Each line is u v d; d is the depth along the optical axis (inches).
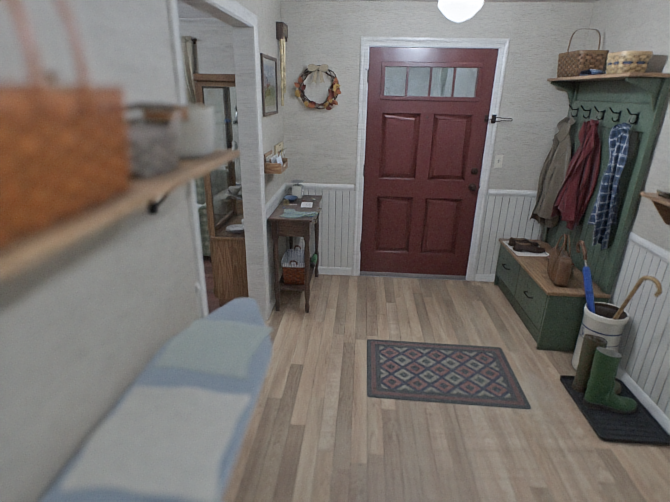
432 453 83.69
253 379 50.13
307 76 138.39
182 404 45.92
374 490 75.68
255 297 127.83
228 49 174.38
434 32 132.28
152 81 54.99
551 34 130.25
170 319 63.33
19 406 35.27
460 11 89.57
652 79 92.93
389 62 135.85
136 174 37.35
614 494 75.78
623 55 96.30
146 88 53.56
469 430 89.57
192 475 37.53
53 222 25.33
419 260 160.06
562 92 135.87
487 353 115.98
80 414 43.25
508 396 99.64
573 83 131.00
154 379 49.79
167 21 58.39
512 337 124.18
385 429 89.40
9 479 34.54
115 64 46.72
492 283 159.19
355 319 132.24
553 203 135.30
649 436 88.53
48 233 23.68
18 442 35.32
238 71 105.13
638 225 102.24
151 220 56.29
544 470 80.37
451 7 89.46
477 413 94.38
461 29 131.46
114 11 46.12
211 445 40.72
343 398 98.19
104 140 29.05
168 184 36.70
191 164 45.87
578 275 122.09
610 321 100.15
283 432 88.11
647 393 96.63
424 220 154.63
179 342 57.07
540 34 130.45
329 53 136.52
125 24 48.32
